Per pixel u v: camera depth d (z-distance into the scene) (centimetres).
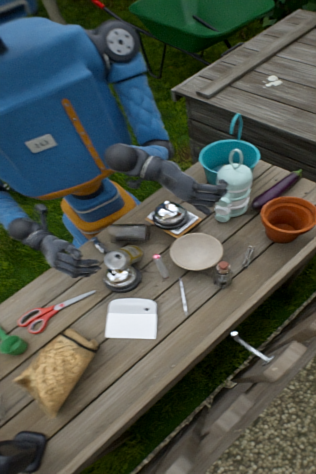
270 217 86.1
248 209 95.5
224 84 123.5
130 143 102.4
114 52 77.0
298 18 144.8
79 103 80.3
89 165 96.4
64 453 68.7
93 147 92.9
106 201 122.6
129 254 79.0
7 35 72.0
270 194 92.2
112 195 122.2
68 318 84.7
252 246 88.8
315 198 94.4
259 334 149.1
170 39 226.1
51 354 70.2
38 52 69.2
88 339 80.8
